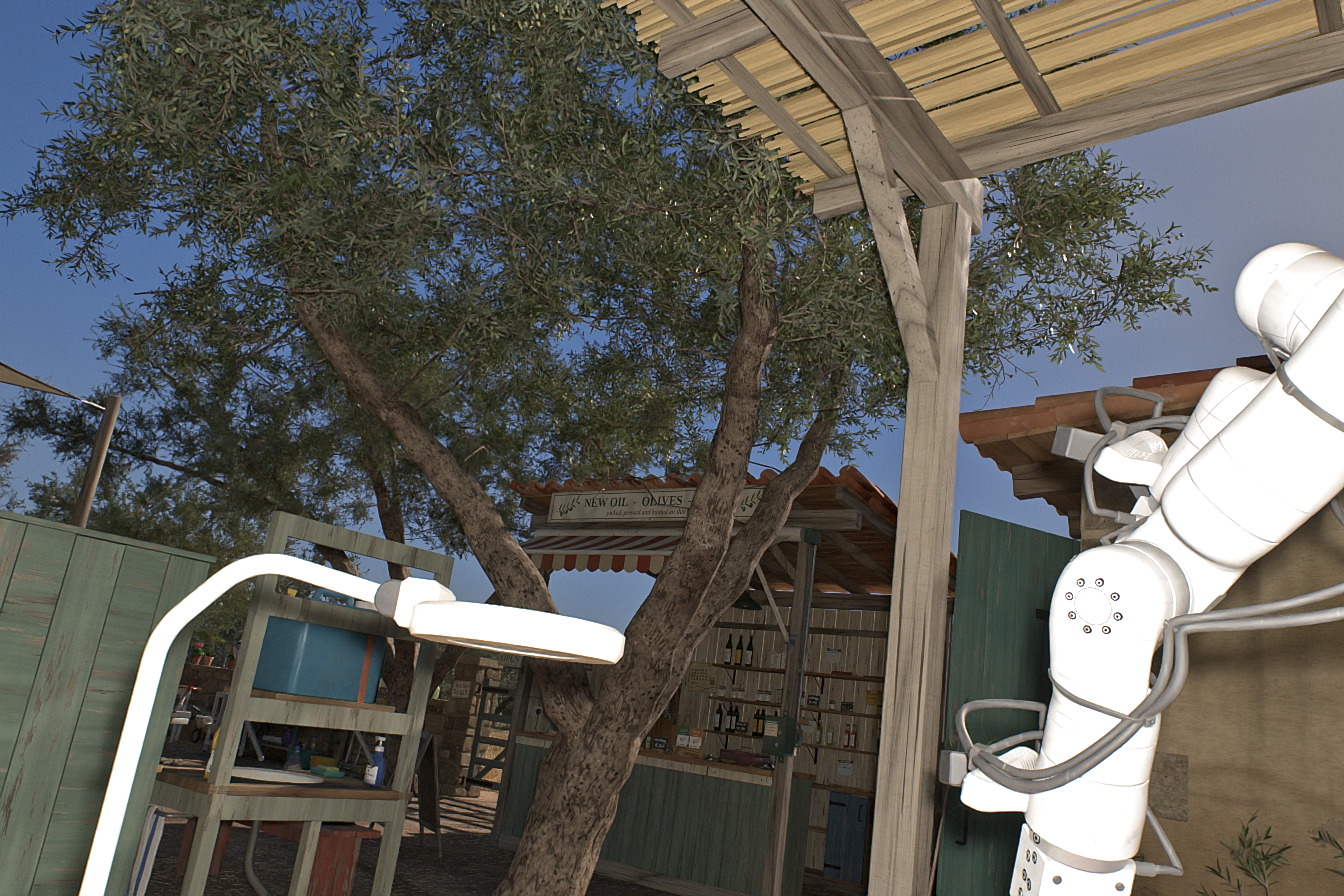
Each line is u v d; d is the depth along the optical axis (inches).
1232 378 29.22
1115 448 31.38
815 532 289.47
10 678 101.78
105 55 118.23
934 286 89.96
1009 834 154.97
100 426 273.04
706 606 187.34
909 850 77.07
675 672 181.87
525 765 329.55
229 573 27.66
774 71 91.58
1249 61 82.81
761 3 69.98
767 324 148.13
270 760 523.35
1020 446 170.75
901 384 185.51
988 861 152.27
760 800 276.57
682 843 287.03
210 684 609.58
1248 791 138.29
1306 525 143.36
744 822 277.54
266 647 132.54
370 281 157.06
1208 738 142.89
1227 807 139.18
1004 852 154.18
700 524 159.73
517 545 178.73
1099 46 85.00
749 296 147.04
